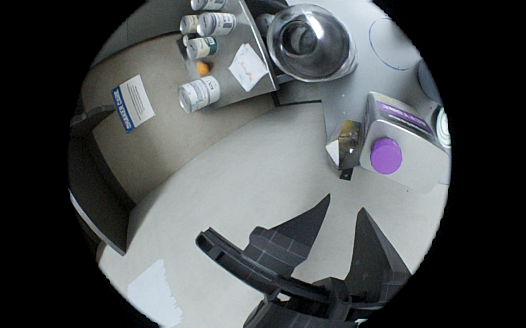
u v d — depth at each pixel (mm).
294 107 1074
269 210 302
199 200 422
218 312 118
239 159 581
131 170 537
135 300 94
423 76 58
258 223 280
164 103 631
